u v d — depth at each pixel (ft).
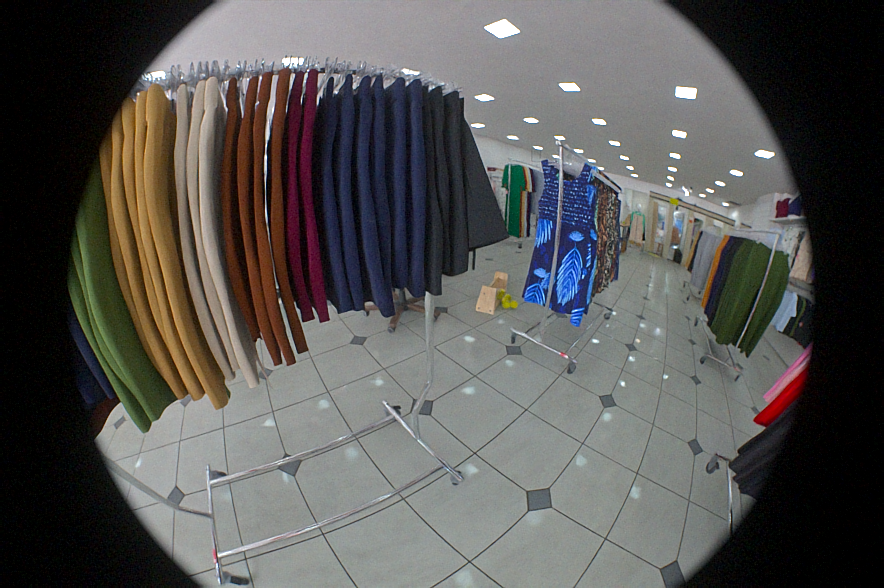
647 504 1.603
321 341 5.808
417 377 4.858
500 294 7.675
